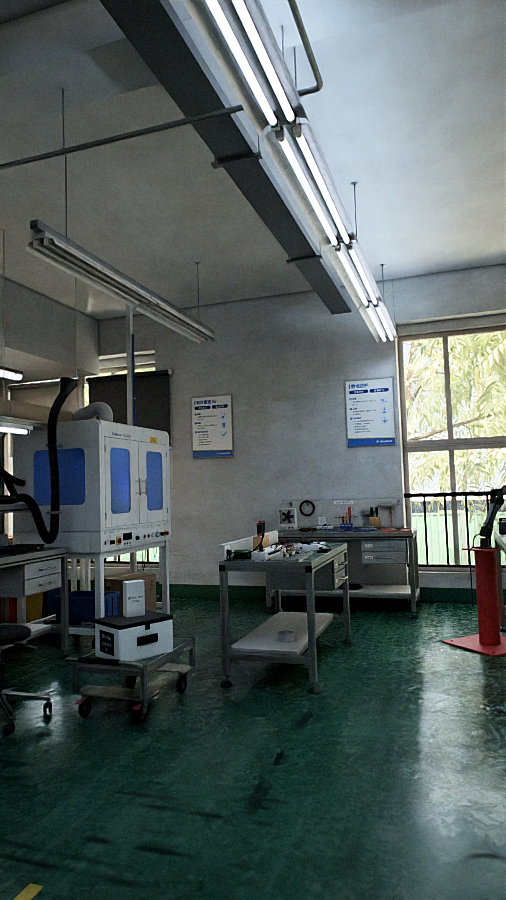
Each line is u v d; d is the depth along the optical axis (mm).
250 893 1767
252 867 1887
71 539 4548
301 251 4508
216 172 4017
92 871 1893
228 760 2643
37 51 2623
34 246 3443
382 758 2617
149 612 3445
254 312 6671
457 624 5067
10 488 4551
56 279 5909
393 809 2202
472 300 5932
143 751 2762
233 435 6667
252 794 2340
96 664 3193
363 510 6146
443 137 3692
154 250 5276
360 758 2623
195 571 6720
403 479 6194
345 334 6325
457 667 3880
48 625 4398
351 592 5657
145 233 4925
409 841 2001
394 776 2451
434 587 6034
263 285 6266
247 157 3177
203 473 6758
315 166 2693
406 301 6140
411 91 3252
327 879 1820
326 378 6364
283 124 2434
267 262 5635
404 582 5986
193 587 6712
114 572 7221
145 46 2392
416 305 6105
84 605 4671
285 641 3796
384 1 2331
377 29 2803
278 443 6493
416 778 2429
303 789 2368
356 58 2988
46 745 2862
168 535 5505
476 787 2342
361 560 5558
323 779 2444
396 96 3290
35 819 2209
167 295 6490
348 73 3095
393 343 6158
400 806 2221
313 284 5246
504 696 3329
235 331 6732
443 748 2697
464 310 5951
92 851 1999
